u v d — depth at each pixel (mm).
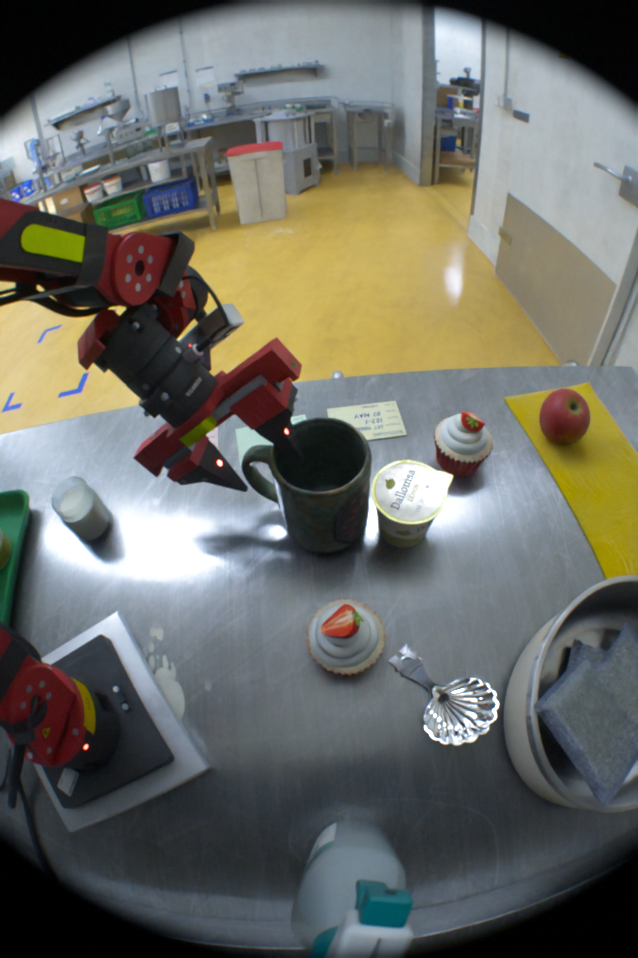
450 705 350
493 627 392
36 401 1987
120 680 344
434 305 2246
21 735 192
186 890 240
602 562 418
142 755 302
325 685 370
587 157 1187
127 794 289
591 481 480
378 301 2275
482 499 477
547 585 412
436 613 405
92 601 421
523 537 446
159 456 400
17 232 152
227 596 425
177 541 463
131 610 416
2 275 198
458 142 5589
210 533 467
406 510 397
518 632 386
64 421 586
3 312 2757
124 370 312
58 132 3178
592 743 246
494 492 482
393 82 3403
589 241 1420
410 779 313
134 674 362
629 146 914
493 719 318
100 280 234
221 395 346
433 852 265
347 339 2076
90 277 221
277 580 434
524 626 389
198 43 2699
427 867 256
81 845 255
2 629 199
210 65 3001
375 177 3846
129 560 450
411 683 367
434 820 286
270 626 406
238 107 3563
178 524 475
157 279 286
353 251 2668
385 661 381
